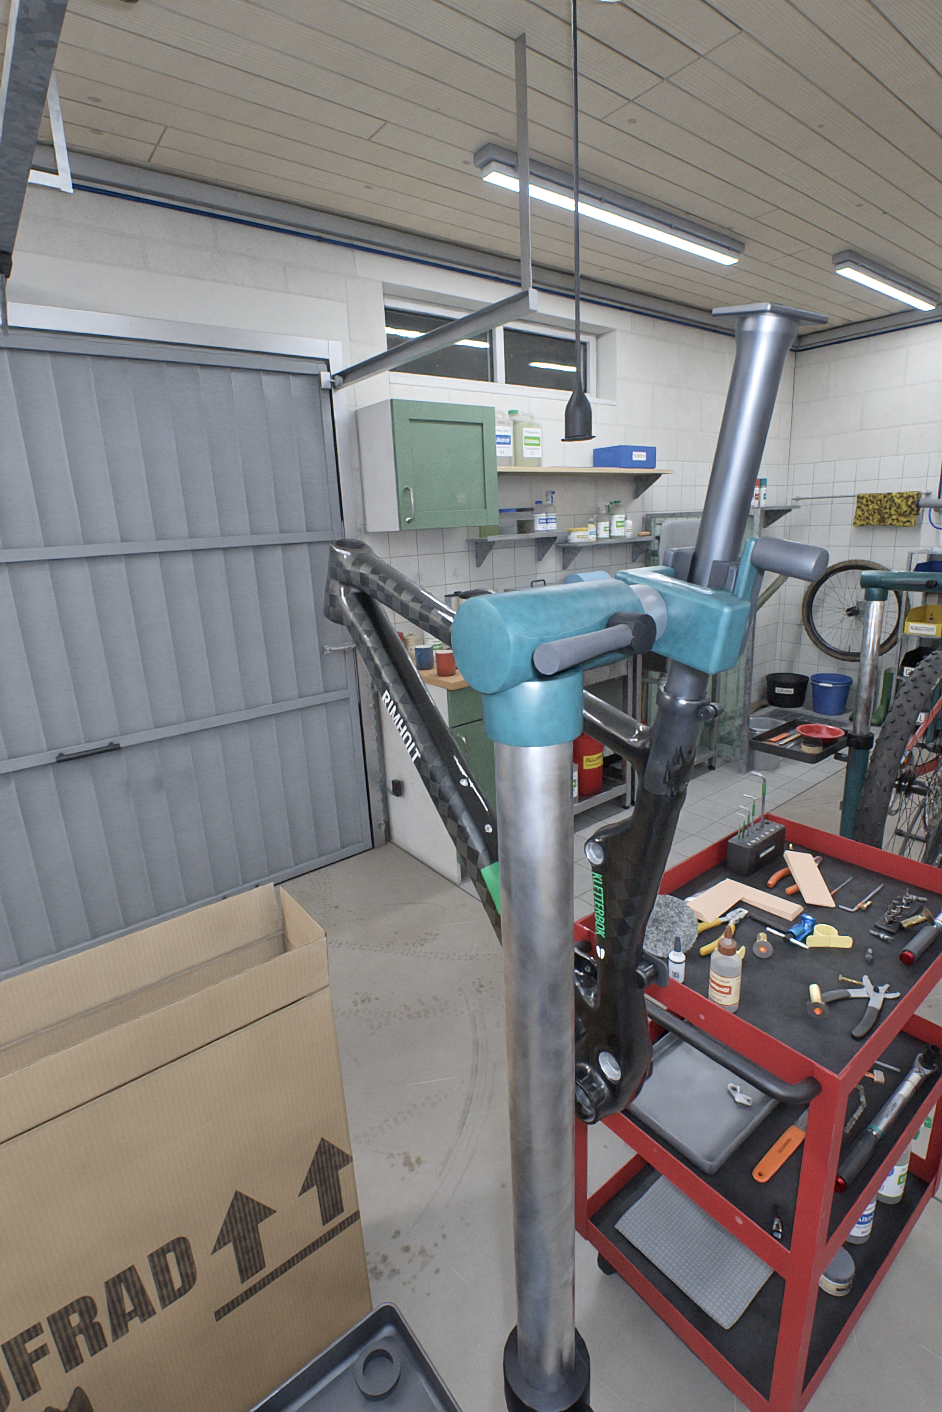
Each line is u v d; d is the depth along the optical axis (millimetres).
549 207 2573
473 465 2818
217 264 2338
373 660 871
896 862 1275
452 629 384
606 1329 1234
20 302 2016
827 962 1055
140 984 1076
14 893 2275
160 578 2385
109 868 2452
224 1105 990
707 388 4192
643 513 4018
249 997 978
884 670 4713
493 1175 1550
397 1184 1539
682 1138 1119
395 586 813
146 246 2195
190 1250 997
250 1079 1010
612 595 401
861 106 1969
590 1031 669
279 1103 1051
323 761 2938
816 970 1038
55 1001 1001
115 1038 861
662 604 434
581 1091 695
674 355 3941
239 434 2466
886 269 3364
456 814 786
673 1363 1176
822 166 2327
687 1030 874
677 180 2398
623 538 3677
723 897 1218
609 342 3665
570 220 2697
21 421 2050
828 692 4775
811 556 388
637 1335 1222
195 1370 1040
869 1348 1177
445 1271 1349
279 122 1936
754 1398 997
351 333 2691
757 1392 990
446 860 2867
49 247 2034
